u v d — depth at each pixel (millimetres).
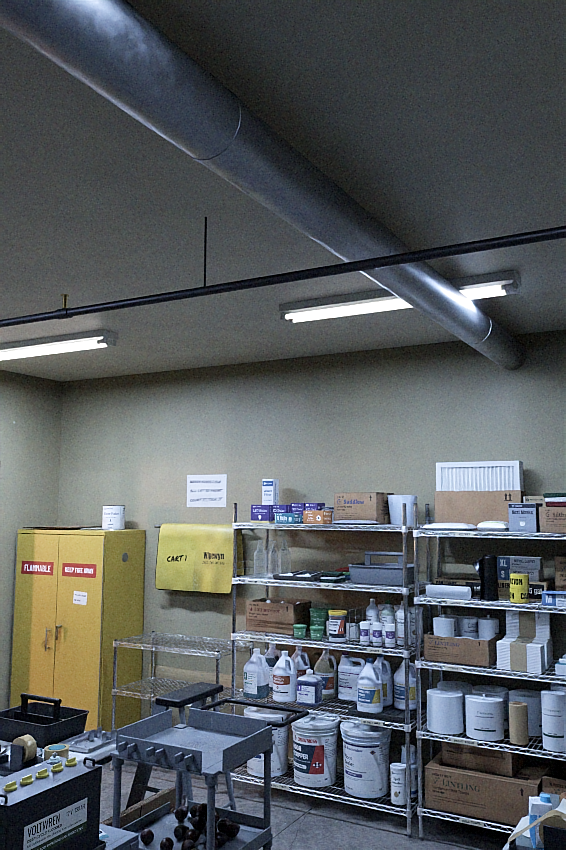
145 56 1527
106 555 5555
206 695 3822
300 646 5059
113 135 2195
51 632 5703
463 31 1715
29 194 2614
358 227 2450
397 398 5043
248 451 5569
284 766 4826
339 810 4632
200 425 5800
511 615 4365
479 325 3748
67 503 6388
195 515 5744
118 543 5673
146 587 5903
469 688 4457
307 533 5272
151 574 5892
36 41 1397
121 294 3838
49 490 6360
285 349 5168
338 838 4246
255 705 3470
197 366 5809
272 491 5243
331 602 5135
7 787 1977
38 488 6257
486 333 3881
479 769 4210
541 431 4576
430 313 3327
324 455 5265
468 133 2177
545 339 4616
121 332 4679
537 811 2333
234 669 4903
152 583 5879
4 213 2785
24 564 5905
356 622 4972
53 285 3688
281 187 2061
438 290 3170
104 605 5513
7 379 6034
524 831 2245
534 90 1955
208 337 4808
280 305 4006
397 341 4908
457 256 3241
